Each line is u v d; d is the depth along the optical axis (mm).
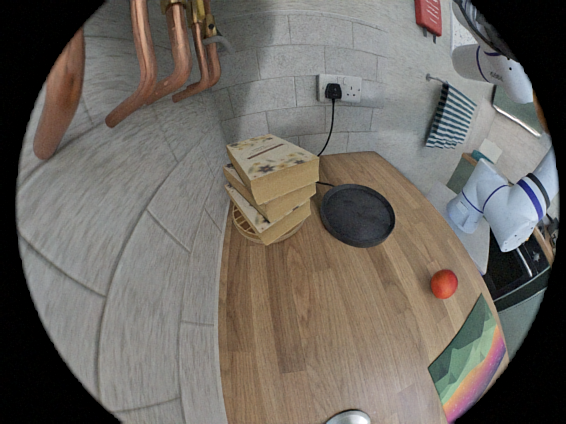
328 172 450
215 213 302
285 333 171
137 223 99
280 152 225
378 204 313
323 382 108
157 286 104
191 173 222
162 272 119
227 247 291
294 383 111
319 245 277
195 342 119
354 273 227
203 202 255
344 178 421
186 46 75
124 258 75
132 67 61
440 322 117
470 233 317
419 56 240
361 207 312
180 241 167
